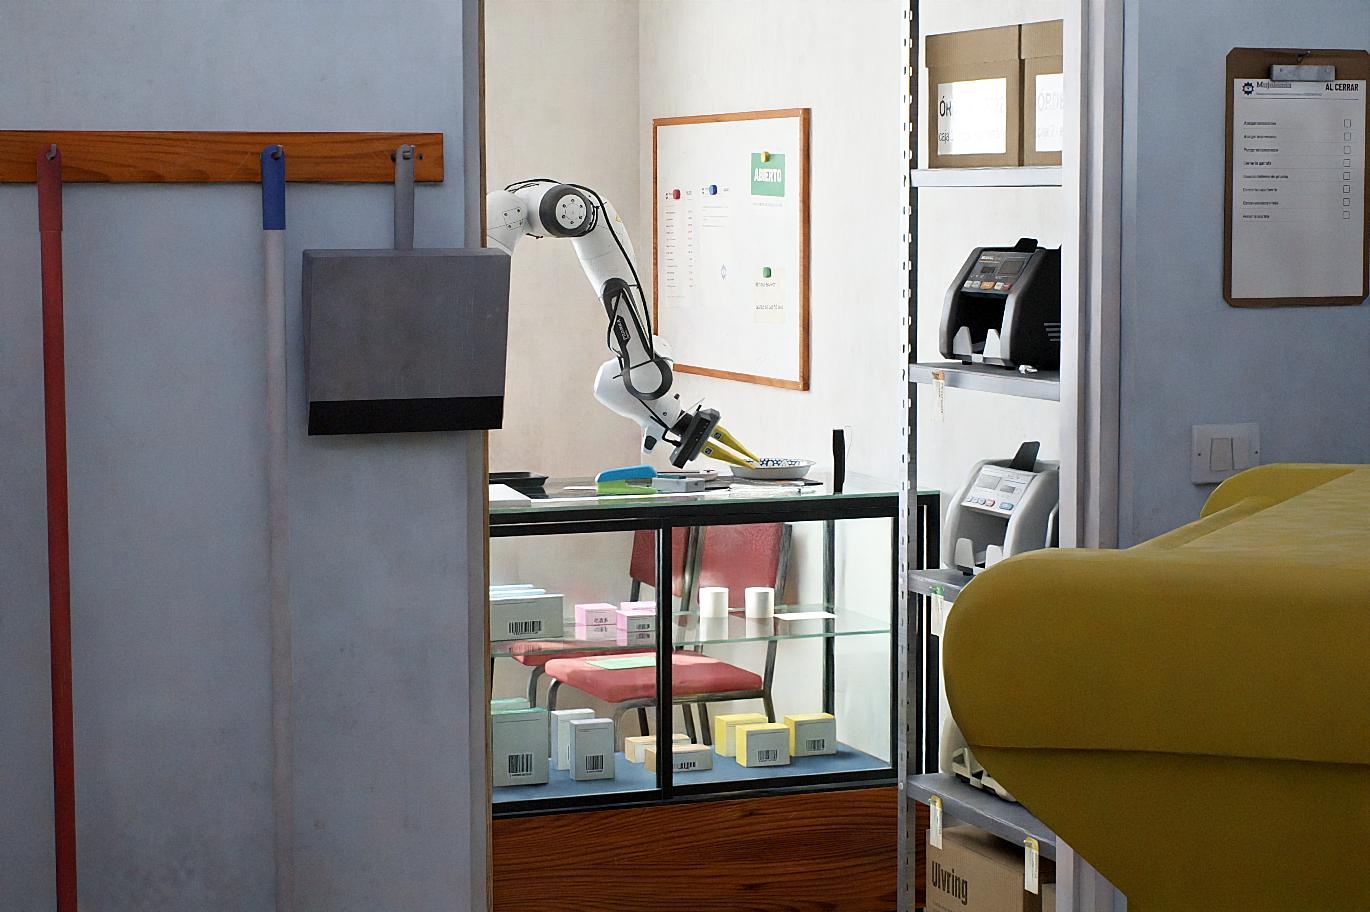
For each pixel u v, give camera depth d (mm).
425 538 3551
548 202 5702
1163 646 1991
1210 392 3936
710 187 7056
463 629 3579
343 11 3459
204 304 3428
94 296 3381
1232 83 3901
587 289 7563
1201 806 2006
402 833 3572
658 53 7428
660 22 7407
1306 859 1978
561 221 5705
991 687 2046
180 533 3441
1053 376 4827
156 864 3464
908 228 5179
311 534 3499
